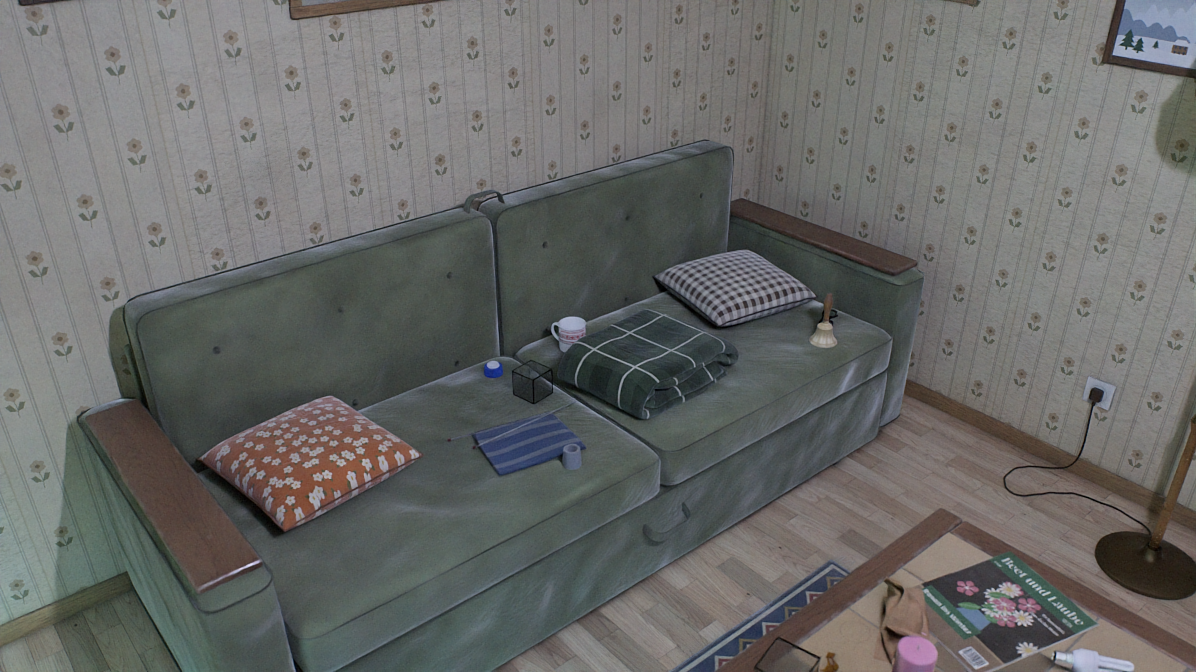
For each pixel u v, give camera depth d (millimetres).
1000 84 2780
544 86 2822
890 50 3025
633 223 2983
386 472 2195
